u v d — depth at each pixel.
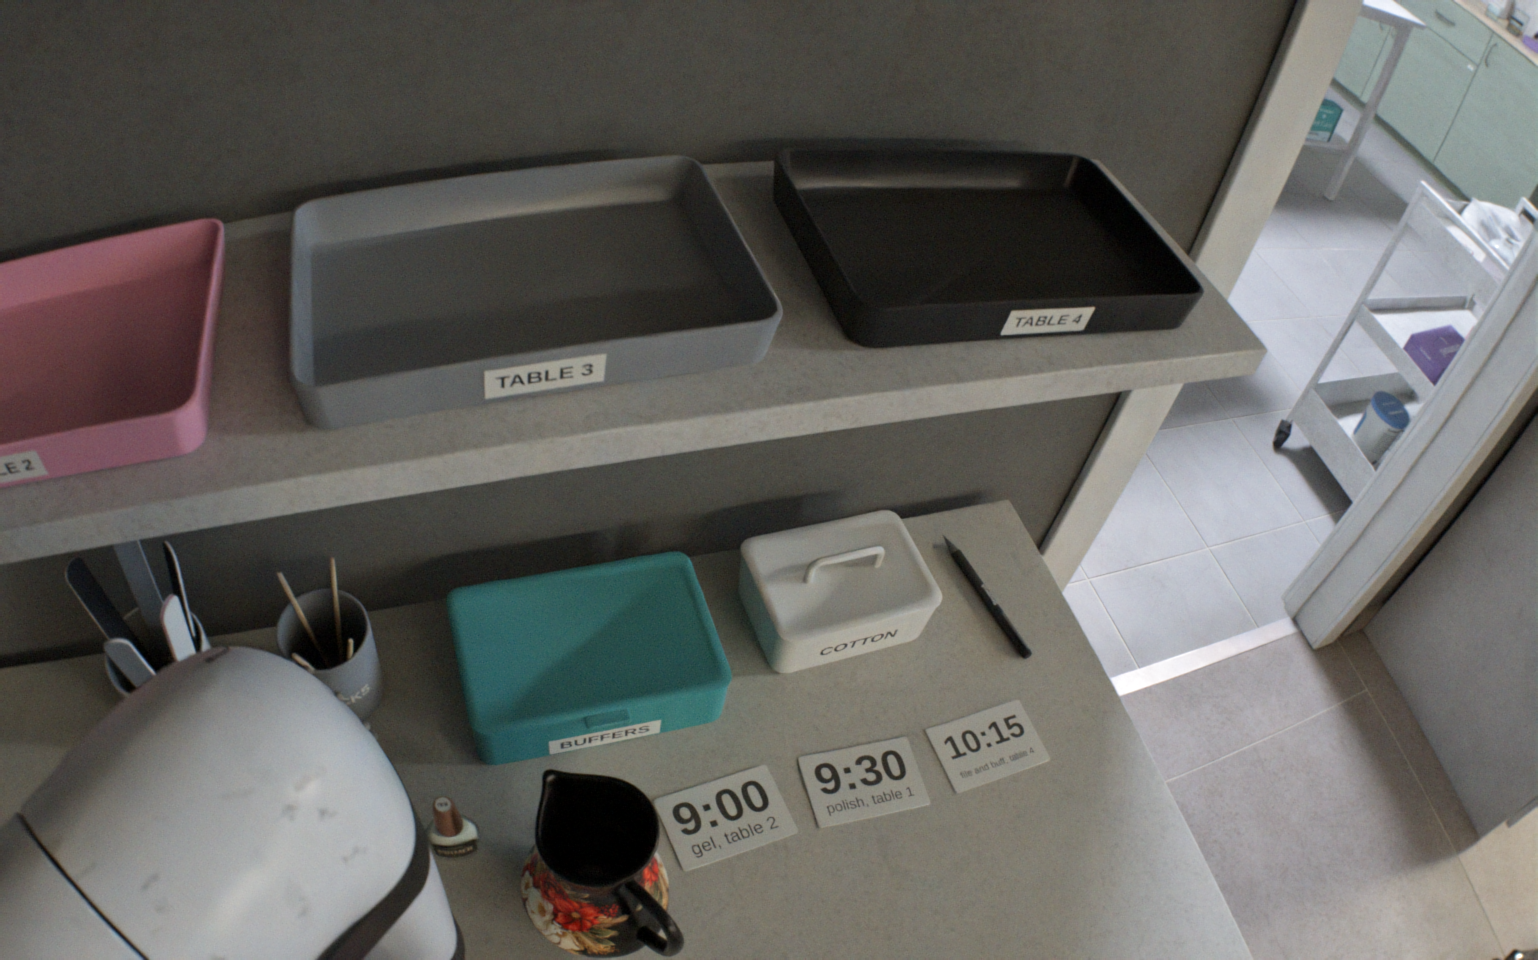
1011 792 0.768
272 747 0.203
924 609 0.807
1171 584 1.955
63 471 0.377
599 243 0.529
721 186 0.589
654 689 0.724
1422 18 3.603
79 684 0.685
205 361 0.407
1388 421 2.031
